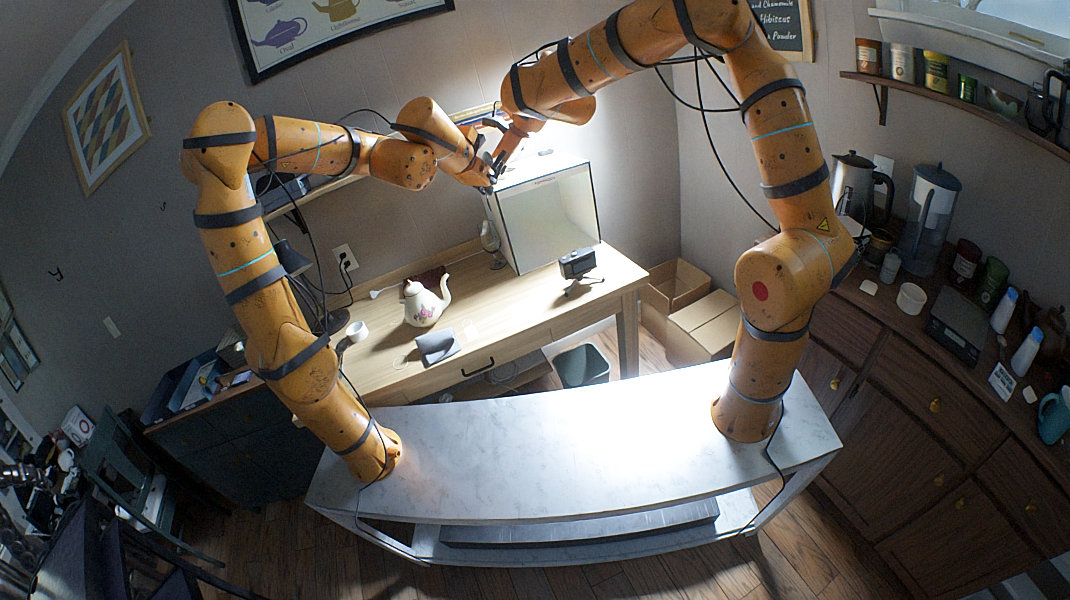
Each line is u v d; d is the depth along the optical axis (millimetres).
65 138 426
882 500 523
